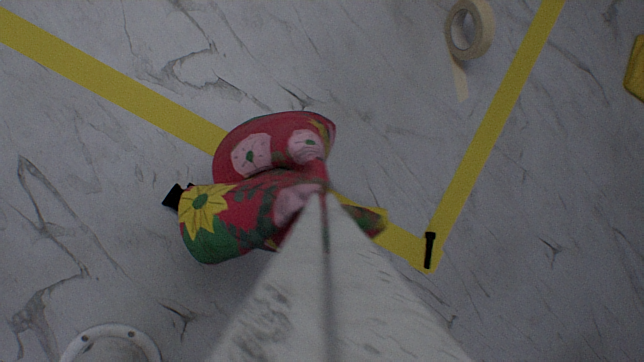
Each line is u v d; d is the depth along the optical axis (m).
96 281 0.495
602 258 0.679
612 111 0.676
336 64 0.559
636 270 0.699
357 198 0.572
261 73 0.535
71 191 0.486
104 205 0.495
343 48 0.561
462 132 0.608
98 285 0.496
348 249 0.147
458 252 0.612
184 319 0.521
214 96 0.522
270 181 0.262
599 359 0.685
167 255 0.514
